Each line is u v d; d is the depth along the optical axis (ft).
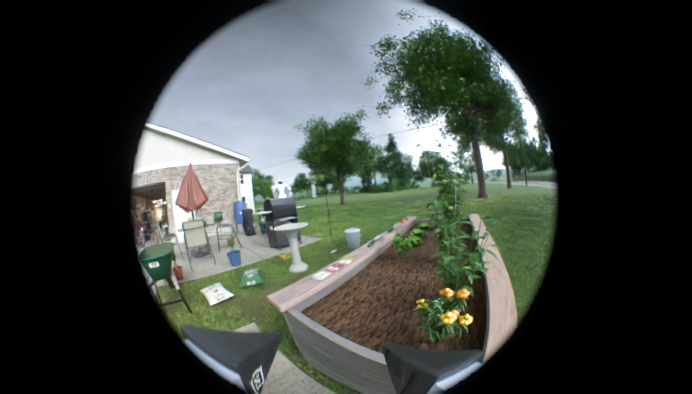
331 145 46.150
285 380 0.244
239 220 18.378
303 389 0.216
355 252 4.027
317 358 1.813
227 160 19.026
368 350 1.219
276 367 0.298
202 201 9.255
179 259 7.600
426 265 3.383
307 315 2.222
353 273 3.539
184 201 8.087
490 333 0.695
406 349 0.184
